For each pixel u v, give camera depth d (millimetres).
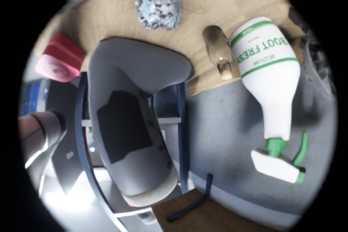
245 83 102
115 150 84
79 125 162
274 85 60
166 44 137
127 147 92
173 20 70
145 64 116
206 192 268
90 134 3788
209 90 288
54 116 68
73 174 582
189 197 281
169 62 142
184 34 112
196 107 351
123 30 81
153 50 123
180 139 373
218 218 146
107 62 82
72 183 461
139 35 103
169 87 566
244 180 163
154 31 100
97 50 71
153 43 130
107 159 81
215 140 271
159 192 105
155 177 109
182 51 161
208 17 71
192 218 167
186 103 409
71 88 776
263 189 106
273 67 52
